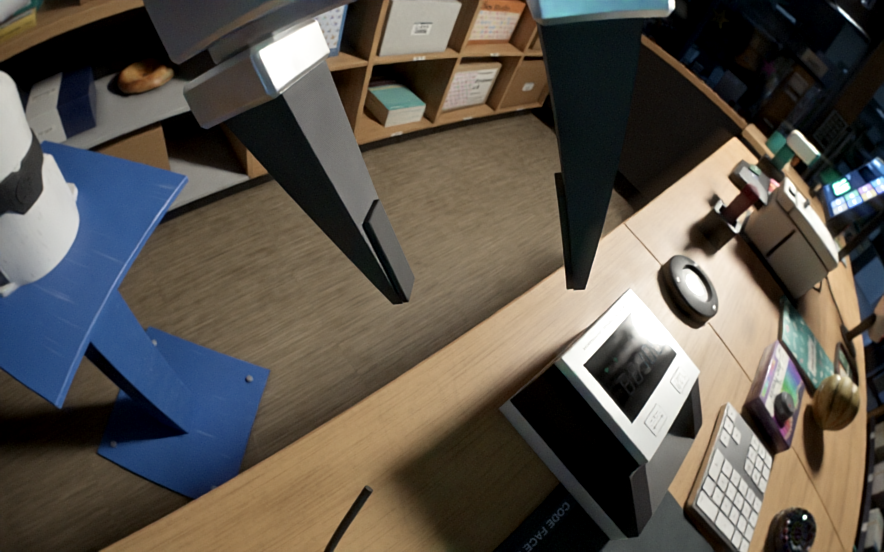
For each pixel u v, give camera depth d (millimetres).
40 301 303
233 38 69
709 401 377
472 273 1595
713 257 546
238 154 1381
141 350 625
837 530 322
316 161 86
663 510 286
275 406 1095
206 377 1056
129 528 741
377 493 244
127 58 971
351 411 271
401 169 1813
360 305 1370
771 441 364
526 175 2087
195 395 1016
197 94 70
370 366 1260
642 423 238
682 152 1839
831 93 2388
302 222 1486
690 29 2871
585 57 60
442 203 1765
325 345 1252
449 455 273
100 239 370
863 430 482
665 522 280
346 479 243
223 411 1022
